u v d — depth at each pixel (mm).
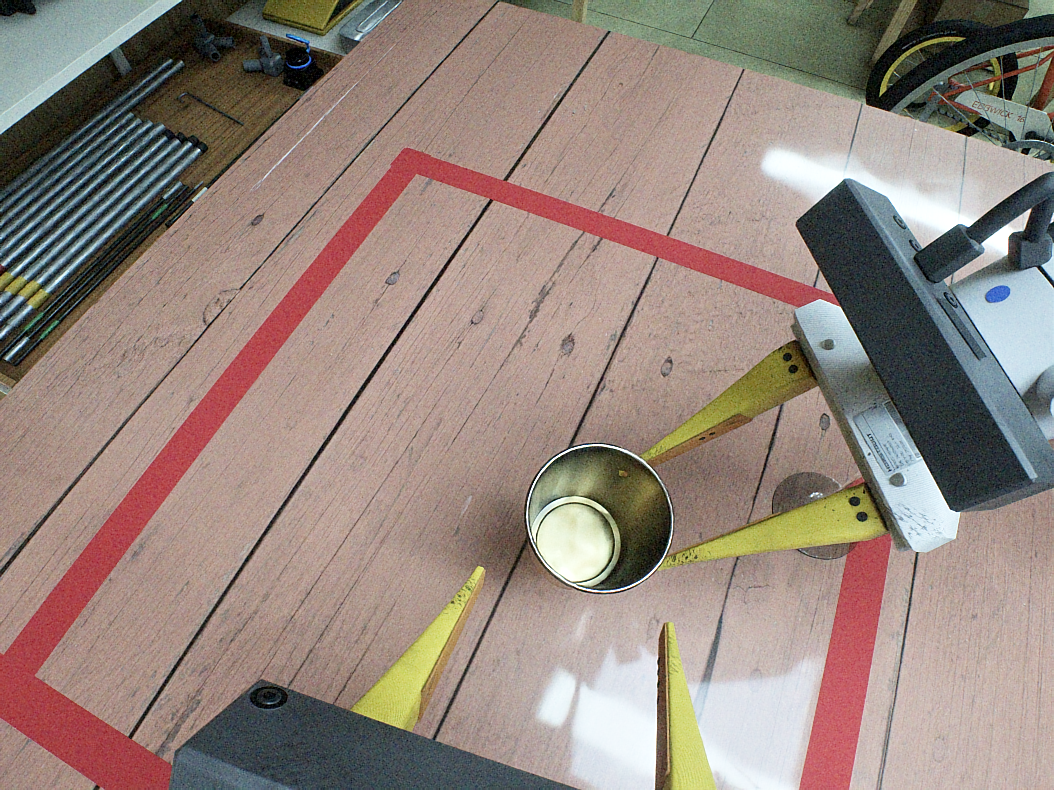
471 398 579
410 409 572
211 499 526
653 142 763
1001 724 447
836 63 2158
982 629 481
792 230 693
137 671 457
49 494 525
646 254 671
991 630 481
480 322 622
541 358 602
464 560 504
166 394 576
